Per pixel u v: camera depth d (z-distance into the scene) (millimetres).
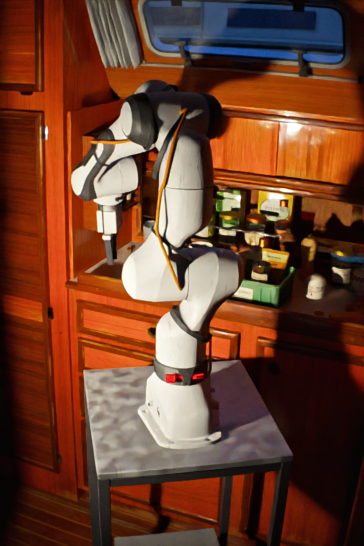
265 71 1920
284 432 1973
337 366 1839
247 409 1575
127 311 2046
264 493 2074
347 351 1828
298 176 2189
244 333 1934
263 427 1506
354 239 2451
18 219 2128
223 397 1623
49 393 2305
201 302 1423
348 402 1861
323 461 1953
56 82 1933
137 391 1638
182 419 1431
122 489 2303
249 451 1420
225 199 2486
